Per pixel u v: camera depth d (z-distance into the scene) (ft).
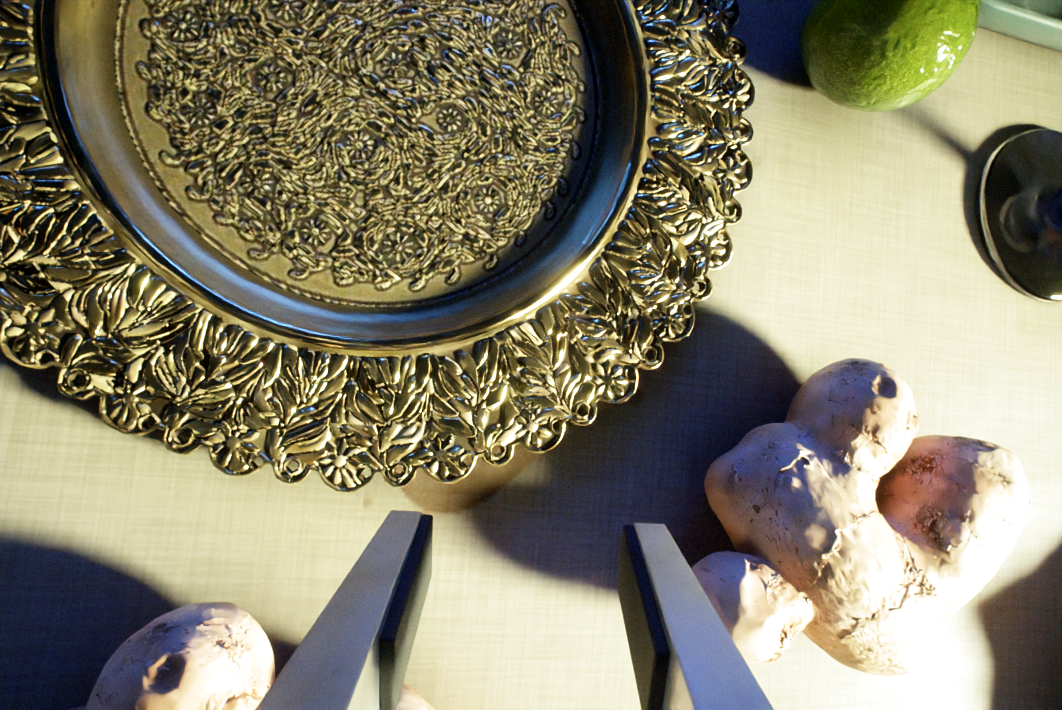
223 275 0.567
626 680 0.648
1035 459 0.794
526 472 0.637
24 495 0.534
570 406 0.617
